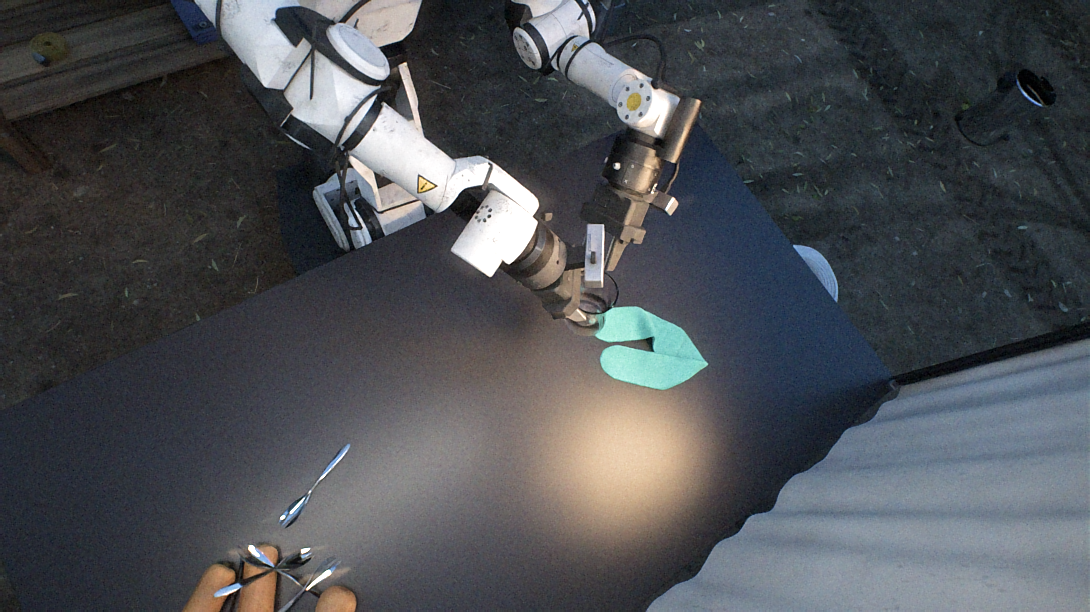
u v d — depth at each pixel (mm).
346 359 1064
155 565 891
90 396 956
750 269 1322
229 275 1801
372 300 1114
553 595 993
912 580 652
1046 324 2433
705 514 1097
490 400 1091
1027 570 557
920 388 1230
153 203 1833
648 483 1096
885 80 2780
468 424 1067
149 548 898
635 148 873
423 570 966
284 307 1075
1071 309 2495
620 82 921
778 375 1238
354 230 1193
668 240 1304
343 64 610
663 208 959
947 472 816
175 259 1785
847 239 2367
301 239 1713
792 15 2812
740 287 1299
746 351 1243
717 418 1173
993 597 556
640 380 1165
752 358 1240
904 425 1064
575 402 1124
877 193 2500
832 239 2355
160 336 1697
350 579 939
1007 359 1064
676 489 1103
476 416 1075
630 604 1013
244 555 921
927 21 3024
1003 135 2744
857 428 1191
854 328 1323
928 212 2523
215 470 955
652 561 1047
